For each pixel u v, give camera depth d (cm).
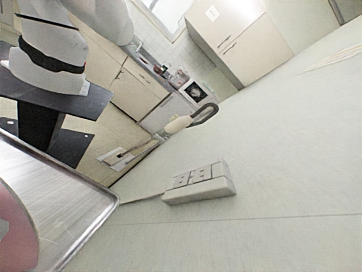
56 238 10.9
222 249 7.9
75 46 26.9
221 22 87.6
